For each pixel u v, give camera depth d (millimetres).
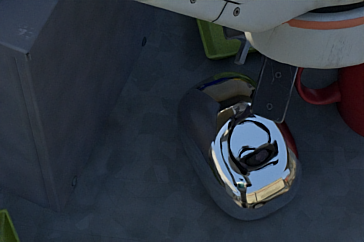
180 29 962
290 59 544
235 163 810
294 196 828
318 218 828
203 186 861
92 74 848
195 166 845
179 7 474
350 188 840
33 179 843
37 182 843
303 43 536
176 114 907
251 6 499
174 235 838
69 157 848
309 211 833
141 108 916
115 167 884
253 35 561
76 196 872
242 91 834
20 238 856
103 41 851
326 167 854
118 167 883
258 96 682
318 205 835
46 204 865
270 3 506
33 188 854
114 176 879
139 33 933
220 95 835
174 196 859
